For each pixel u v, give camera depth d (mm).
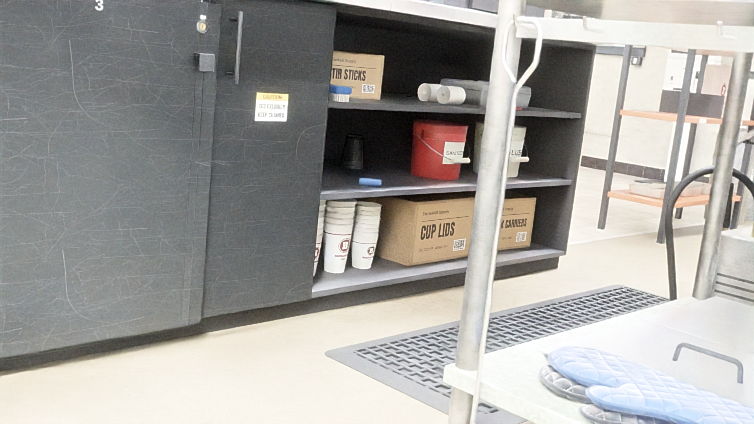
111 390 1773
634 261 3604
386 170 2980
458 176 2936
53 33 1666
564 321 2599
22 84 1643
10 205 1674
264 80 2089
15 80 1632
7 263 1693
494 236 1271
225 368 1956
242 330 2229
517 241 3242
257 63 2064
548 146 3311
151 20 1808
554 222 3311
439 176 2878
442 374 2028
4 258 1687
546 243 3344
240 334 2196
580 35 1178
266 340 2171
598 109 7177
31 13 1628
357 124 3184
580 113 3198
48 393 1727
